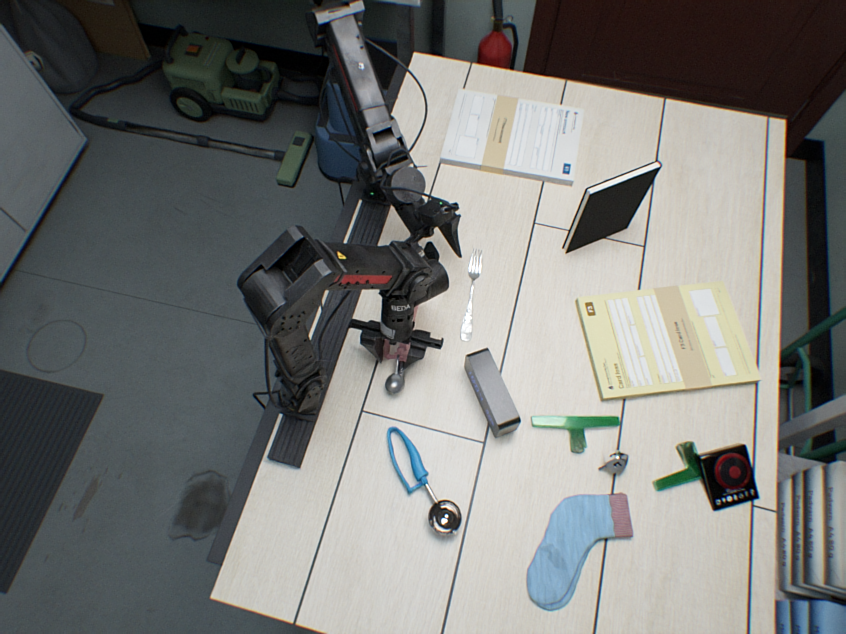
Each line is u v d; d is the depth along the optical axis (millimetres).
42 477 1822
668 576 989
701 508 1033
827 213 2067
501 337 1168
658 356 1127
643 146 1358
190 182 2278
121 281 2104
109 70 2520
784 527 1212
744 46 1942
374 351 1084
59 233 2189
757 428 1089
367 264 809
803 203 2208
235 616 1663
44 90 2045
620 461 1030
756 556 1001
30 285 2101
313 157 2322
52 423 1892
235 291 2083
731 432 1087
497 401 1041
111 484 1815
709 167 1332
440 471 1063
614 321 1158
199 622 1658
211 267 2124
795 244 2137
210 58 2220
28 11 2191
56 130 2133
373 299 1206
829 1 1765
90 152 2342
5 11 2171
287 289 730
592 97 1420
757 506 1033
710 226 1268
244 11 2308
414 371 1141
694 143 1360
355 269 788
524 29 2082
